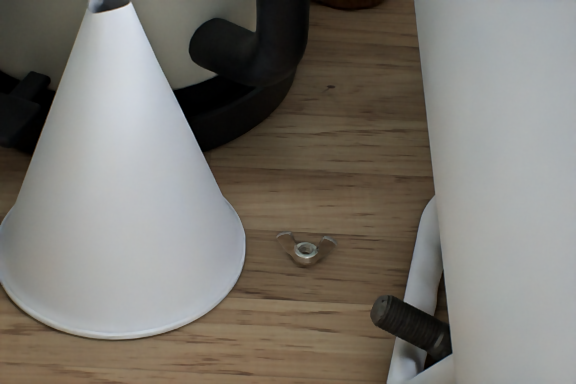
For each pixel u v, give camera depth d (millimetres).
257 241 584
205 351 535
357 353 538
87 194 516
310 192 610
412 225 597
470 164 430
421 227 578
